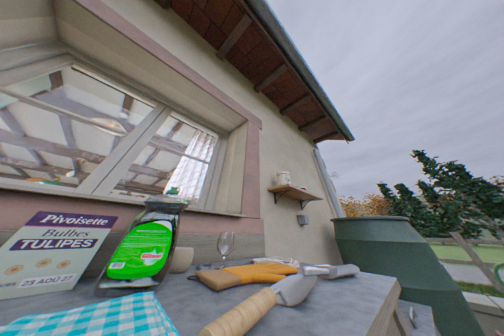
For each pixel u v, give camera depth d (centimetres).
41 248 25.5
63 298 22.4
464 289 236.6
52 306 20.1
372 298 25.8
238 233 65.6
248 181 88.2
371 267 89.3
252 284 30.9
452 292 73.8
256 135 125.8
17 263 23.4
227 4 128.9
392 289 31.9
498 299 96.9
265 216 85.6
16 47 63.7
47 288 24.1
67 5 65.6
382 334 19.2
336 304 23.1
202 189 99.6
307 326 17.4
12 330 13.4
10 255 23.3
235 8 129.6
